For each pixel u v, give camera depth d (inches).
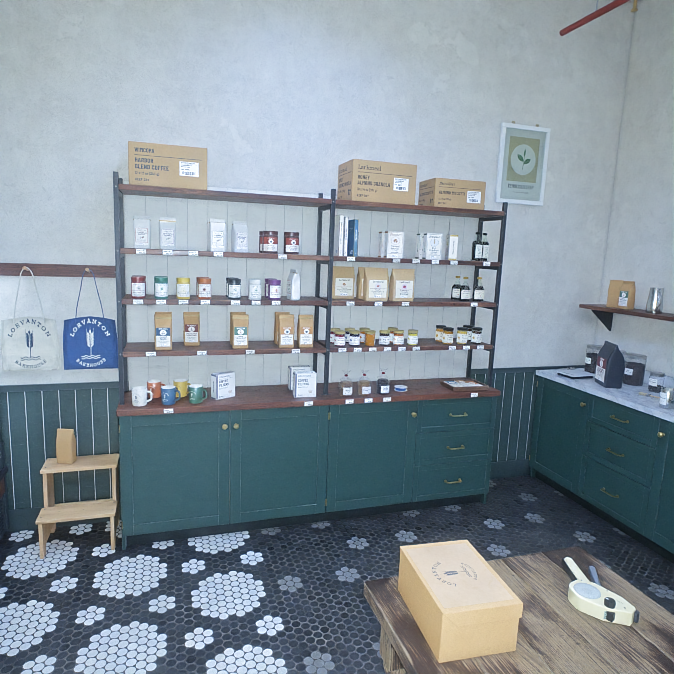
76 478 124.46
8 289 113.77
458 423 137.19
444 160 139.59
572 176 152.55
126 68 113.58
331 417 125.58
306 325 124.11
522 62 141.72
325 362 126.11
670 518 117.81
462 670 46.25
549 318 158.46
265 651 88.72
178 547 118.31
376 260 125.33
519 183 147.07
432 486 138.00
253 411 119.45
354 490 131.11
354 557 117.13
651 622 53.41
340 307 137.09
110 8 110.84
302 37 123.51
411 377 146.94
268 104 123.70
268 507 124.81
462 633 47.02
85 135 113.34
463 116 139.14
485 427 139.68
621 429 130.00
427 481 137.26
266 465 122.88
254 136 123.94
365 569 112.84
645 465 123.85
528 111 144.72
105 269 118.27
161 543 119.63
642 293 148.32
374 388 135.65
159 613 96.87
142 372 124.70
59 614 95.58
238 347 120.17
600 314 156.45
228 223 124.99
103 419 124.09
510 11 138.23
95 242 117.41
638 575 114.57
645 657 48.63
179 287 113.76
